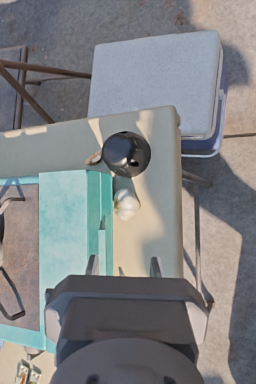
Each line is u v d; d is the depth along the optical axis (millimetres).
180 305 206
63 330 181
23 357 561
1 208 444
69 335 176
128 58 921
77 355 151
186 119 840
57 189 428
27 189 467
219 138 924
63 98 1430
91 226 416
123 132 458
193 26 1175
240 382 1069
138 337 168
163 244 453
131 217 451
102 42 1348
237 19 1106
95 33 1365
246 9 1094
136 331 180
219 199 1116
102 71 959
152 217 461
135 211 443
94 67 972
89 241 410
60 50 1445
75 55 1408
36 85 1502
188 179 815
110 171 494
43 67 982
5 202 441
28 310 460
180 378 139
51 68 1017
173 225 448
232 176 1099
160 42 879
